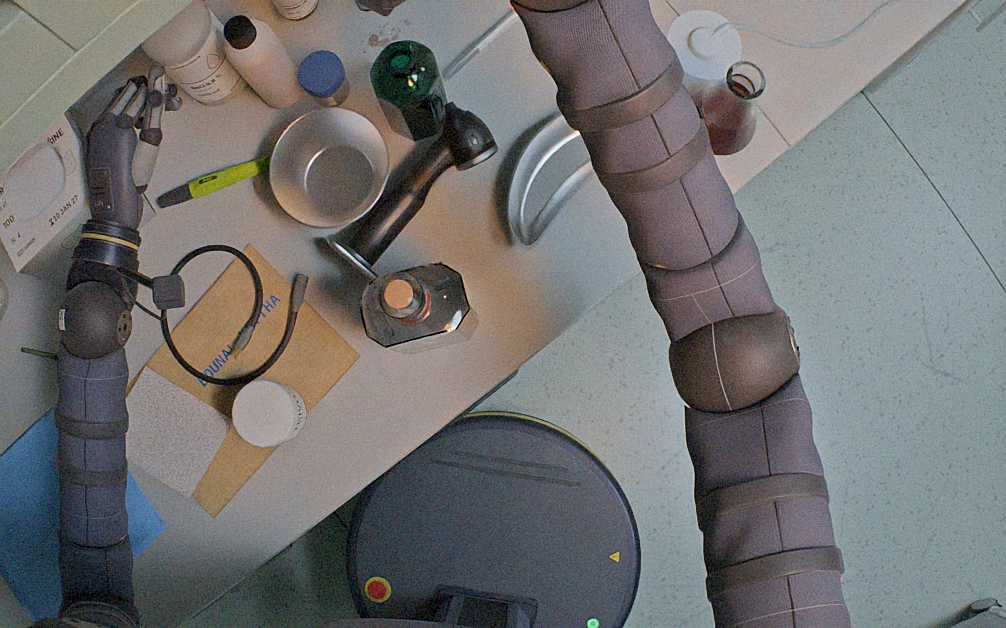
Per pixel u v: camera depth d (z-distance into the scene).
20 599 0.816
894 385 1.722
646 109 0.447
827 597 0.461
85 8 0.336
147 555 0.824
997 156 1.777
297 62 0.881
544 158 0.862
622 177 0.481
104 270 0.687
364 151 0.862
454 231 0.858
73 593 0.688
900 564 1.677
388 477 1.459
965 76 1.800
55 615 0.815
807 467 0.504
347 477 0.832
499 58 0.878
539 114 0.870
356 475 0.832
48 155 0.755
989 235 1.756
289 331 0.837
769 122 0.867
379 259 0.856
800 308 1.744
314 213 0.841
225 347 0.844
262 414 0.767
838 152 1.781
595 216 0.858
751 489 0.496
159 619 0.816
